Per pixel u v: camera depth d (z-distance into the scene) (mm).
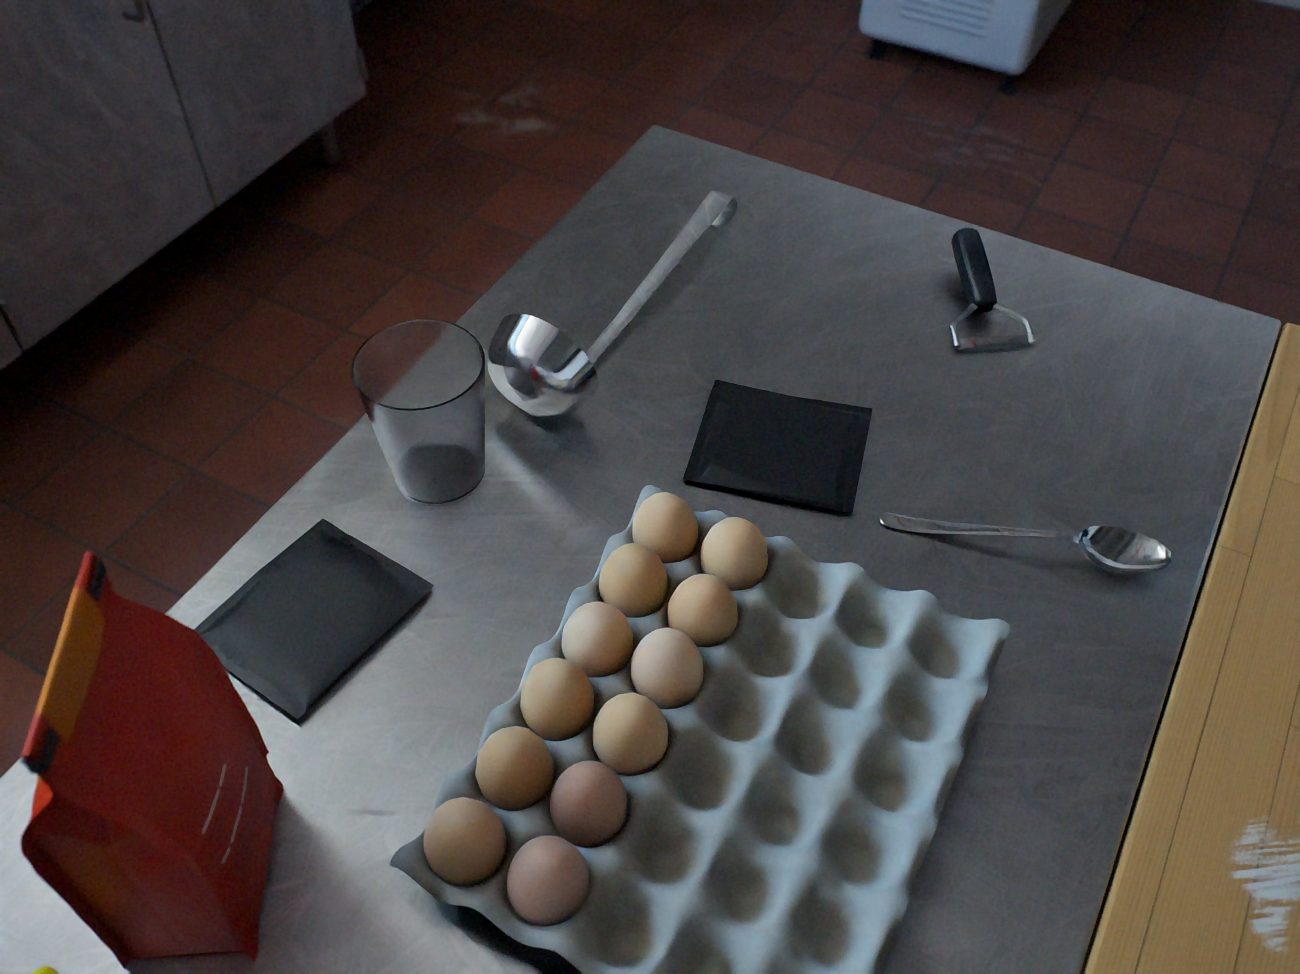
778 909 619
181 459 1987
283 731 703
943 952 622
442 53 2848
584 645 687
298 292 2269
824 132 2640
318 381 2111
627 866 622
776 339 932
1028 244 1013
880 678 705
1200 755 698
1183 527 811
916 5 2666
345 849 656
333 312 2232
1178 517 816
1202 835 665
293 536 800
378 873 647
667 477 837
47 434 2022
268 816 640
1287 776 689
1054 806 676
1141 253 2367
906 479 837
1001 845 661
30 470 1968
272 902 636
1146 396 893
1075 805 677
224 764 565
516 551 793
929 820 636
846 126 2656
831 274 984
